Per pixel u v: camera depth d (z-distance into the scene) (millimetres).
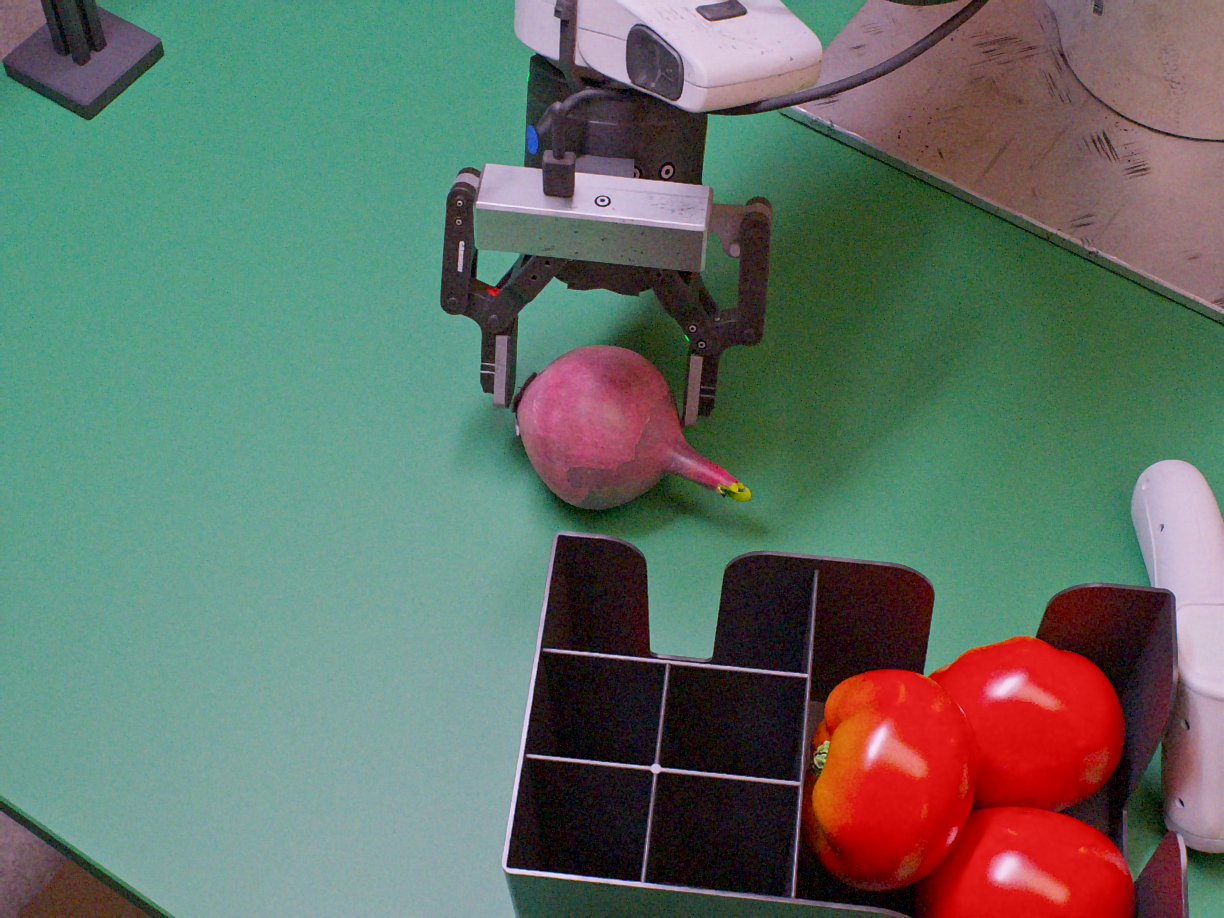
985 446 986
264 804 882
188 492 972
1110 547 954
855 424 994
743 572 838
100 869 867
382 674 917
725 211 896
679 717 839
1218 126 1079
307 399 1003
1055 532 959
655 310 1033
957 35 1129
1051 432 991
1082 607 830
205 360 1016
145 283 1044
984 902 780
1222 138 1083
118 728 903
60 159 1092
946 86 1107
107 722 904
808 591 843
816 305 1035
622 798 802
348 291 1041
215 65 1131
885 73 789
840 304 1035
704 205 815
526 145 883
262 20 1150
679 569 948
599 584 856
